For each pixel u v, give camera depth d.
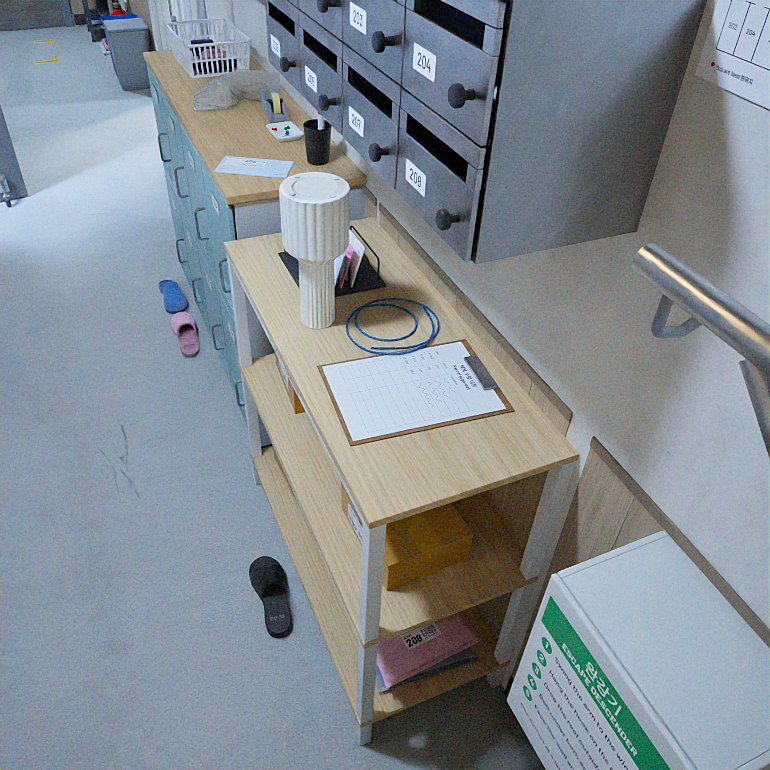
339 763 1.639
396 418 1.260
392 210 1.719
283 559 2.062
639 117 0.835
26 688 1.738
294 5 1.233
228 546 2.088
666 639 0.913
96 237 3.416
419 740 1.687
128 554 2.051
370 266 1.643
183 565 2.032
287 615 1.894
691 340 0.915
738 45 0.742
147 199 3.736
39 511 2.154
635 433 1.067
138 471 2.295
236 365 2.244
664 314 0.642
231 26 2.479
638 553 1.015
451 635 1.682
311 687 1.775
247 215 1.754
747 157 0.771
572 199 0.874
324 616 1.785
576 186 0.863
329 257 1.318
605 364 1.094
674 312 0.931
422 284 1.605
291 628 1.896
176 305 2.940
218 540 2.103
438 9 0.871
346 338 1.440
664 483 1.032
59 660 1.797
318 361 1.380
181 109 2.122
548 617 1.019
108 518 2.146
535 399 1.309
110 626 1.876
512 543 1.531
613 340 1.062
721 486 0.927
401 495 1.131
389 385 1.327
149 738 1.662
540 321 1.234
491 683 1.784
